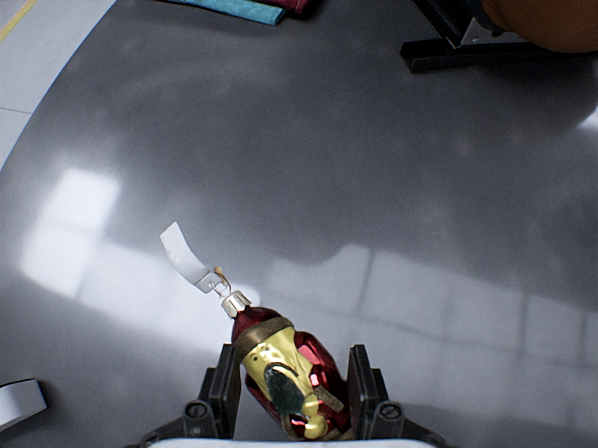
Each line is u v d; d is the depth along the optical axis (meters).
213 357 0.313
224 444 0.101
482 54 0.416
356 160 0.380
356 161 0.379
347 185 0.370
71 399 0.292
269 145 0.384
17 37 1.512
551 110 0.418
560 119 0.414
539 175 0.381
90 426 0.285
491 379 0.306
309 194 0.366
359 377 0.151
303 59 0.427
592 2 0.278
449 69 0.430
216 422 0.133
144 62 0.426
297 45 0.435
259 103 0.402
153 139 0.385
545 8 0.280
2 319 0.314
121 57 0.430
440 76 0.425
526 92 0.426
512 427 0.289
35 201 0.360
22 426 0.279
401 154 0.383
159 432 0.125
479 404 0.298
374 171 0.376
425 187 0.371
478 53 0.414
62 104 0.405
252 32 0.443
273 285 0.335
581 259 0.347
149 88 0.410
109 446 0.280
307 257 0.344
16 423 0.280
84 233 0.348
